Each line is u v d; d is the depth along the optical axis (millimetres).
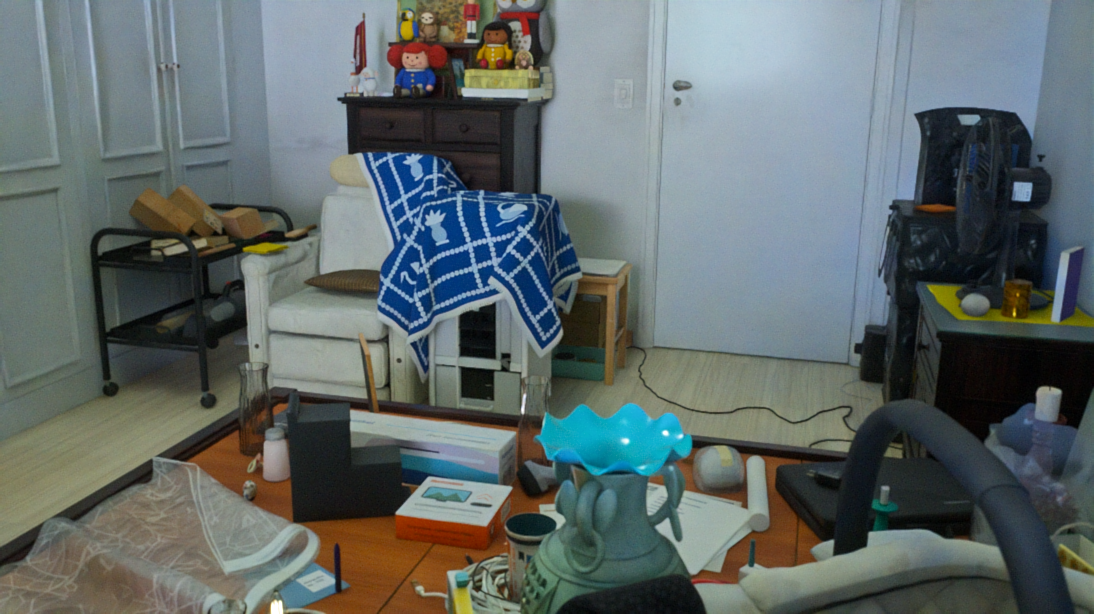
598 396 3567
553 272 3257
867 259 3846
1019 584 790
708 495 2037
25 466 2894
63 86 3210
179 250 3367
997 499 840
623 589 1172
